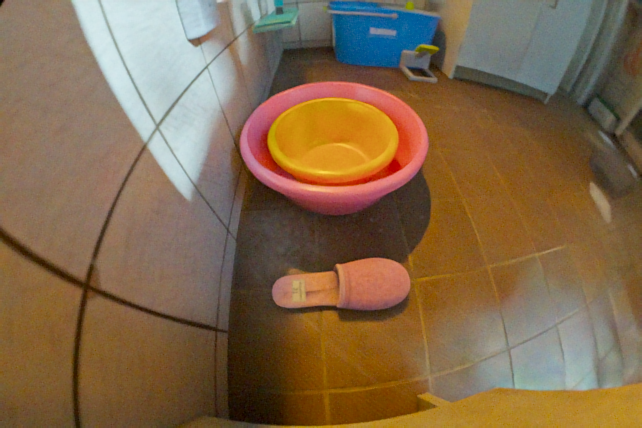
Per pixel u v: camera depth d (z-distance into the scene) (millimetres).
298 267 353
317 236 384
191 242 232
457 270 341
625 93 543
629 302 224
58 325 55
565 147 565
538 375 220
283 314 313
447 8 602
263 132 414
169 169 193
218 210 311
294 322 307
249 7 386
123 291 120
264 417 229
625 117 629
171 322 172
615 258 305
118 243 121
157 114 165
